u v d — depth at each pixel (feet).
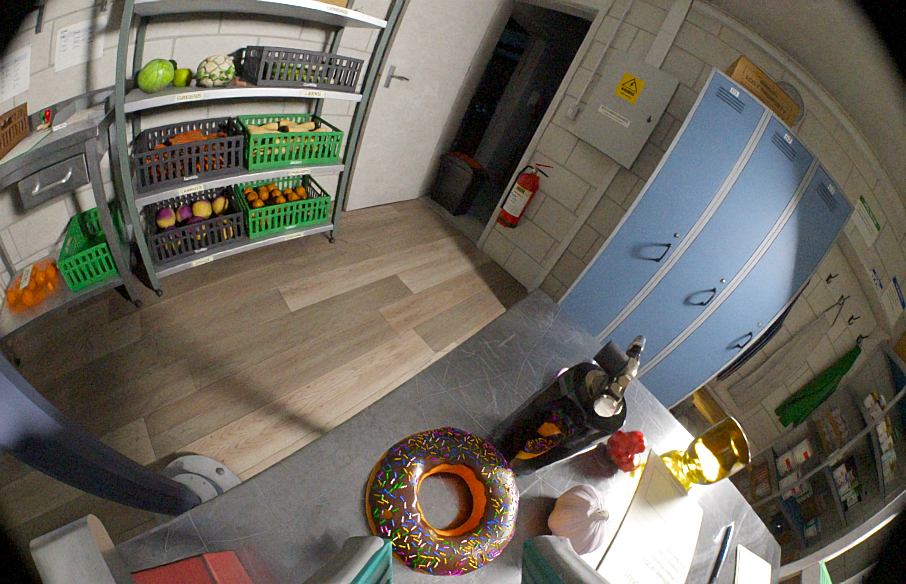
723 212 2.612
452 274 6.152
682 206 3.020
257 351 3.250
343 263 5.121
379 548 0.182
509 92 8.675
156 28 1.231
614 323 4.287
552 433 0.513
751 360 3.568
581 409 0.467
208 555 0.196
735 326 2.839
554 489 0.645
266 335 3.474
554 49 7.480
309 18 2.740
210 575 0.168
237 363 2.998
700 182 2.721
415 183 7.709
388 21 2.761
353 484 0.506
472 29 4.726
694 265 3.134
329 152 4.349
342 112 4.980
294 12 2.260
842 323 1.747
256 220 3.867
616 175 4.679
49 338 1.249
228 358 2.977
